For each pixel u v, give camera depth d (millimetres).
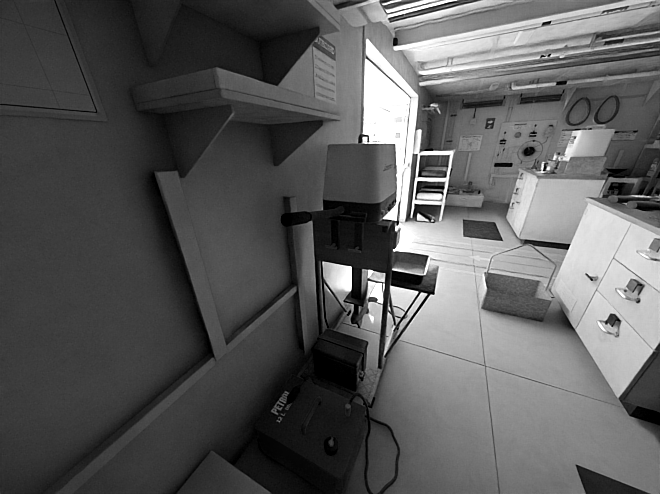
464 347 1623
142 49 524
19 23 377
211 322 753
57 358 484
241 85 452
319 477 923
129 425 615
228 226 812
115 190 523
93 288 517
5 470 445
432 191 4519
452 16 1714
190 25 602
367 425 1187
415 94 3340
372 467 1031
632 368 1136
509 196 5318
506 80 3585
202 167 693
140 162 555
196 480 815
